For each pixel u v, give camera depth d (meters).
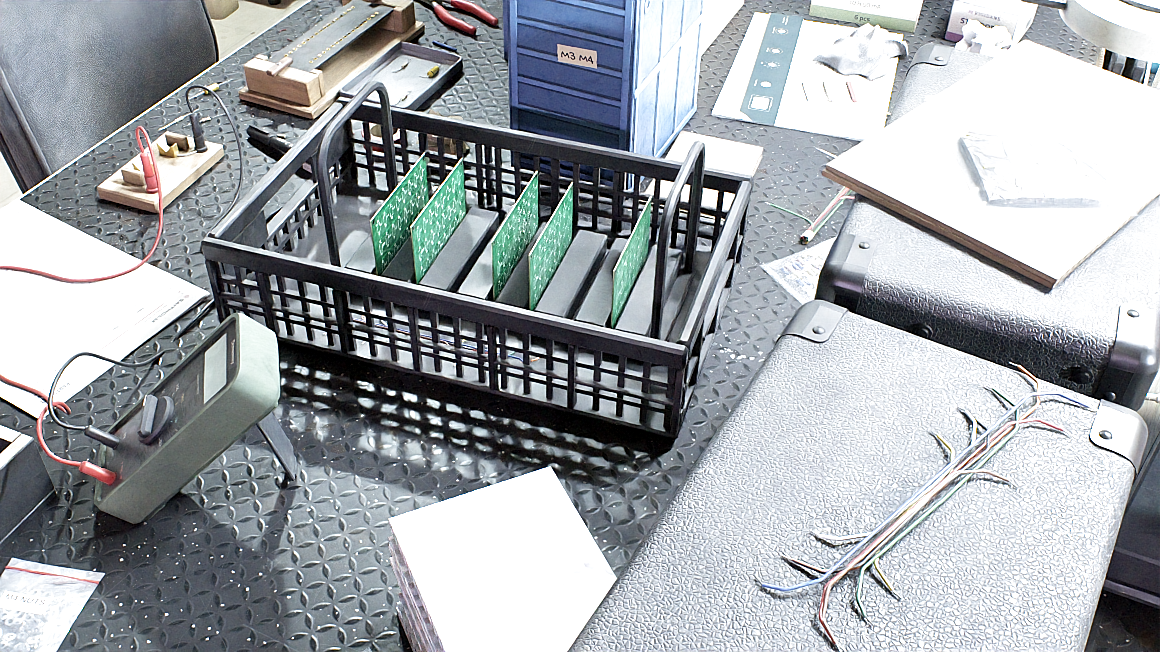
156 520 0.958
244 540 0.944
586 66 1.224
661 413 1.038
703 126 1.437
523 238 1.166
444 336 1.111
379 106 1.240
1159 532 0.859
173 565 0.924
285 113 1.446
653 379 0.992
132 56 1.768
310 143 1.194
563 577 0.789
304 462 1.009
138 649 0.866
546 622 0.761
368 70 1.504
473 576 0.788
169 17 1.818
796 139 1.417
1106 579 0.907
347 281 1.026
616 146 1.273
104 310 1.154
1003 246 0.681
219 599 0.900
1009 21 1.557
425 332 1.115
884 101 1.485
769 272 1.219
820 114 1.459
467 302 0.998
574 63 1.229
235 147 1.386
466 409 1.060
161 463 0.902
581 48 1.216
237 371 0.876
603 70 1.219
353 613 0.892
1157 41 1.112
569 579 0.788
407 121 1.234
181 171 1.317
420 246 1.120
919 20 1.664
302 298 1.069
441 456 1.016
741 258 1.213
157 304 1.161
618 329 1.078
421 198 1.201
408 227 1.185
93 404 1.058
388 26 1.587
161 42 1.813
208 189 1.319
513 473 1.002
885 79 1.529
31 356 1.102
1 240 1.237
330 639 0.875
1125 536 0.875
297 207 1.196
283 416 1.050
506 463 1.011
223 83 1.500
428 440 1.030
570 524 0.825
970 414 0.583
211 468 1.002
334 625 0.884
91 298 1.168
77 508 0.966
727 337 1.140
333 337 1.093
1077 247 0.681
